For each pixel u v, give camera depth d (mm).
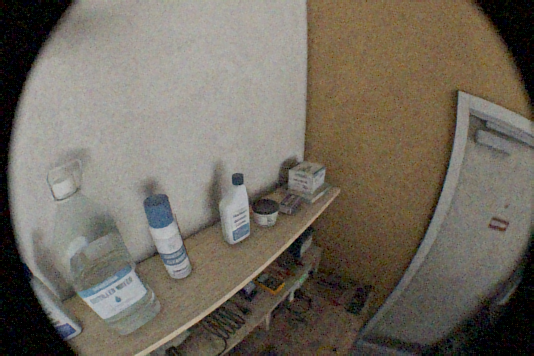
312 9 690
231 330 544
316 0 653
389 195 780
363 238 918
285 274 847
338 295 925
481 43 261
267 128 712
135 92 304
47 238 158
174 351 372
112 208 314
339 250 1032
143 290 233
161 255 336
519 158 292
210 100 480
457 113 468
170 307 285
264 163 749
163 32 296
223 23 415
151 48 292
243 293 694
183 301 308
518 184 311
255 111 636
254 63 567
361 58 668
